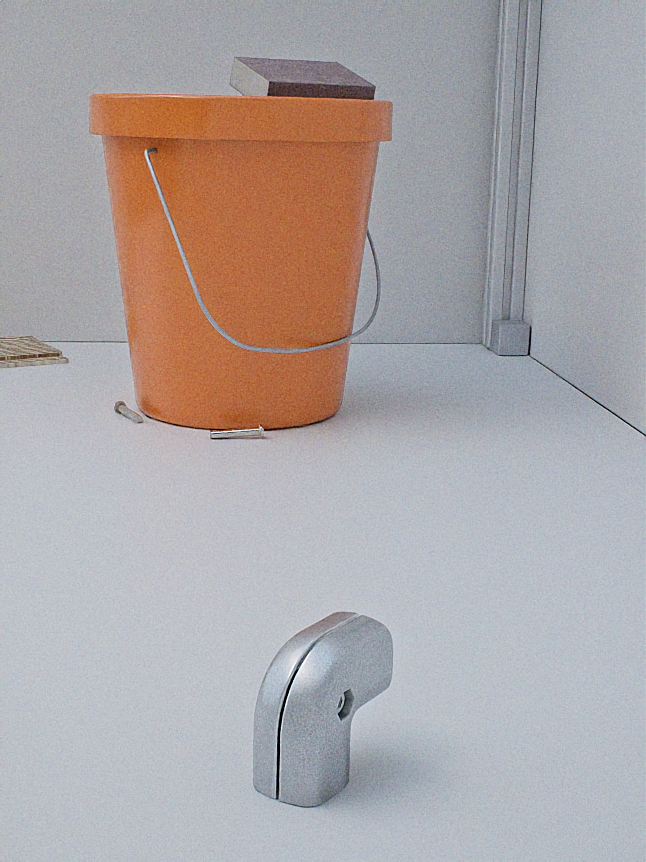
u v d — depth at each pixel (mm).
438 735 575
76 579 754
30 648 657
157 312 1096
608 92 1229
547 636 689
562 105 1375
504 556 813
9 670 631
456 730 580
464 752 561
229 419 1106
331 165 1061
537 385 1337
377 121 1080
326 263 1091
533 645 676
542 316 1452
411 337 1562
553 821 507
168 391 1116
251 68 1063
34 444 1053
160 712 591
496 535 853
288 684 513
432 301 1555
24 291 1497
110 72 1451
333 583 758
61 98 1452
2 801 512
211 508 896
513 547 830
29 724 576
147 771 538
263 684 520
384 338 1559
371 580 765
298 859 477
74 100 1454
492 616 714
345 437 1102
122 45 1446
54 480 953
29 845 482
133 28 1443
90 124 1102
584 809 517
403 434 1117
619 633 695
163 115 1022
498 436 1119
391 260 1537
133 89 1458
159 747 558
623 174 1189
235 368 1090
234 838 490
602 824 506
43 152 1463
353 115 1051
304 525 864
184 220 1054
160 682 622
